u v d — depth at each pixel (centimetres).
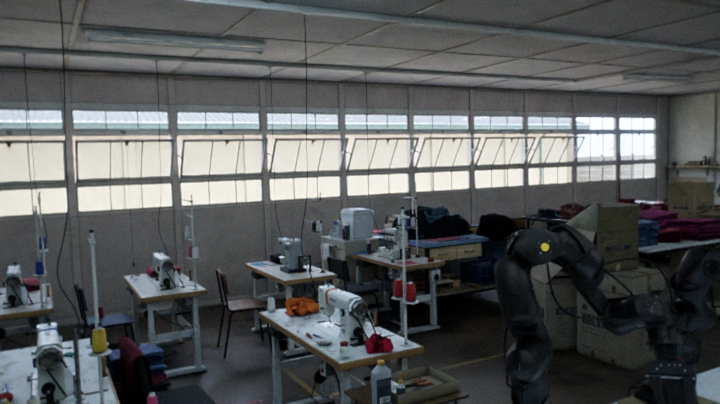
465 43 602.3
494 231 715.1
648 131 1185.6
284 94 816.3
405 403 293.2
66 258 696.9
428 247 673.2
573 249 177.9
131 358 323.9
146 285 547.4
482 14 483.3
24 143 645.7
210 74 755.3
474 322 663.4
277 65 679.6
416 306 744.0
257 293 648.5
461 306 737.3
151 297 497.8
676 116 1199.0
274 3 429.4
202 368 528.9
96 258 712.4
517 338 182.8
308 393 472.5
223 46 547.8
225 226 785.7
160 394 360.1
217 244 781.7
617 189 1148.8
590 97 1103.4
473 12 475.8
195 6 433.7
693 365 213.4
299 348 571.8
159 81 737.2
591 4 461.6
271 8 428.5
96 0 410.8
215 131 772.4
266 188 808.7
